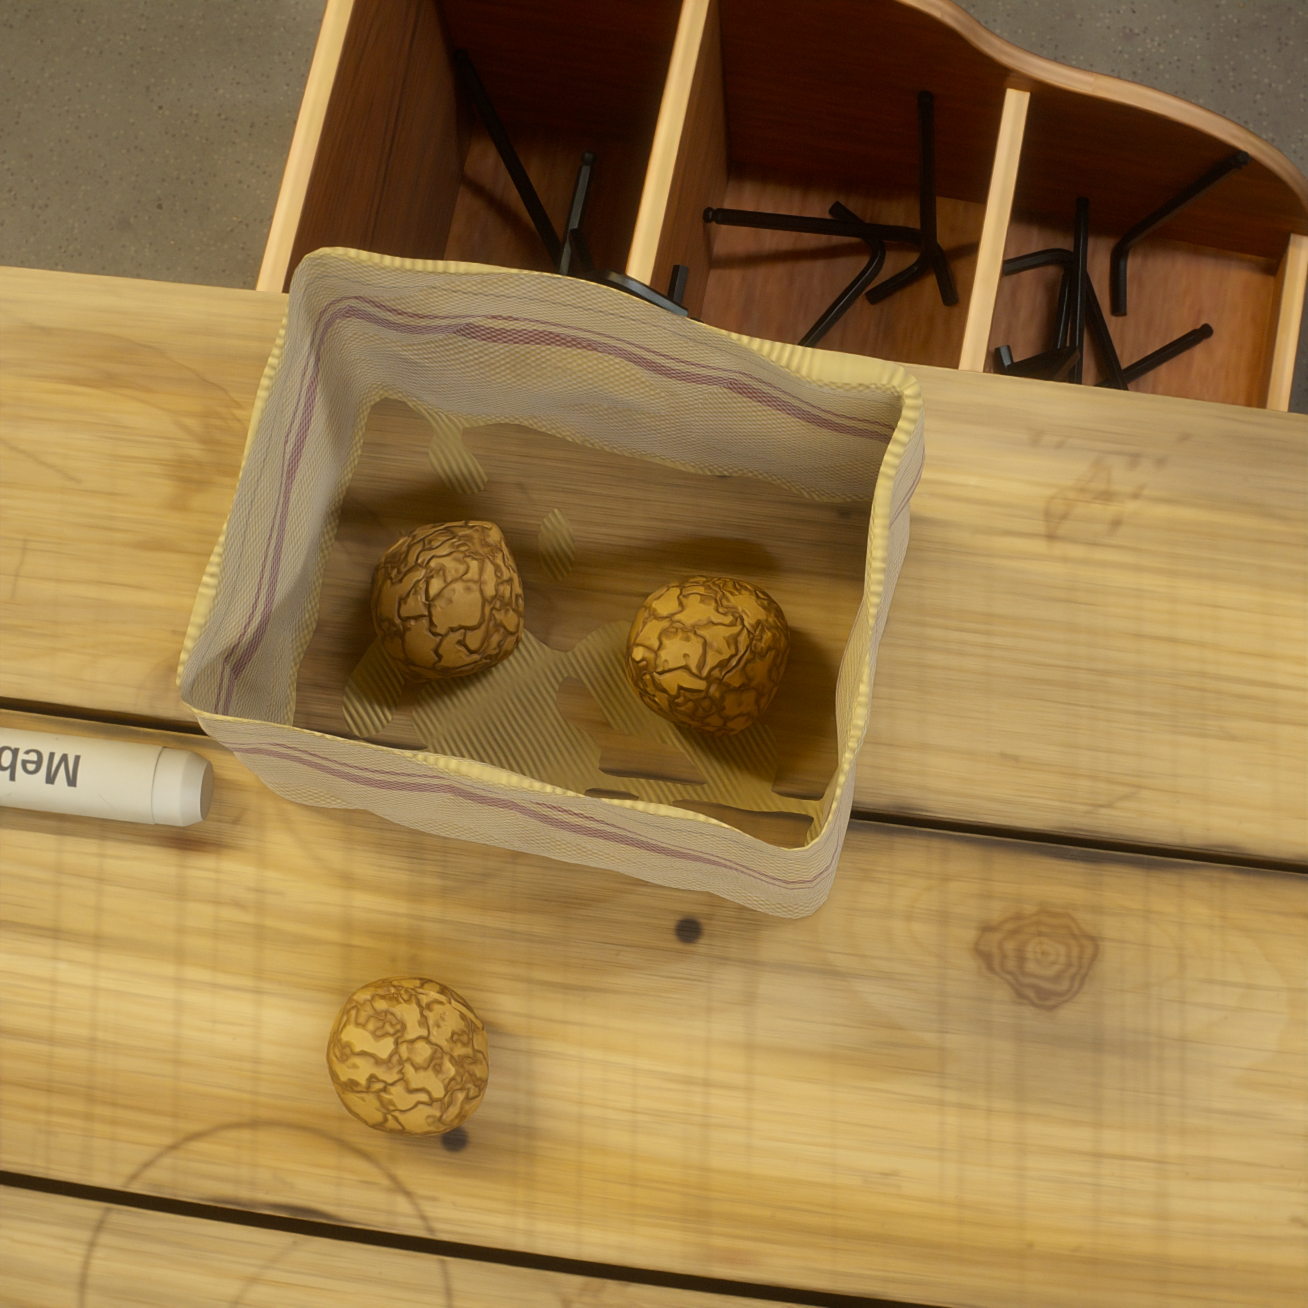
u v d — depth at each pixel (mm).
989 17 1579
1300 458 643
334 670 644
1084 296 1481
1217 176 1397
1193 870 627
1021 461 645
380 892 634
